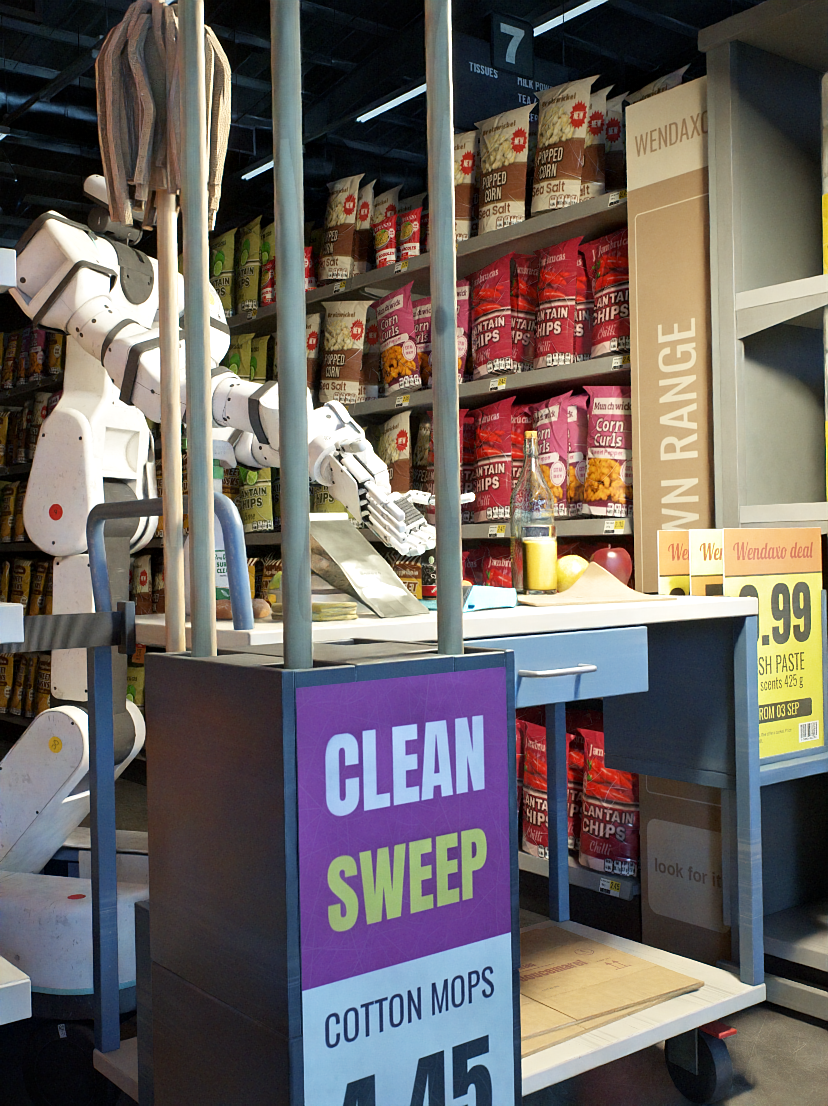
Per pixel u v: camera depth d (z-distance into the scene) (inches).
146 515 65.82
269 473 167.66
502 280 132.56
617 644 73.18
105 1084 78.32
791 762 88.22
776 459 106.02
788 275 107.39
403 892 41.66
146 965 59.11
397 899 41.50
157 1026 46.36
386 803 41.26
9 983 46.89
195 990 43.86
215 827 42.46
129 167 57.81
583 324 126.12
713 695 85.12
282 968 39.08
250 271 170.44
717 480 101.80
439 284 44.81
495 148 131.25
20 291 79.18
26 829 87.56
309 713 39.41
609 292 119.10
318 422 69.79
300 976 39.17
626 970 83.17
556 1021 74.53
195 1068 43.96
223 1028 42.25
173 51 57.18
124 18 57.91
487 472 130.55
